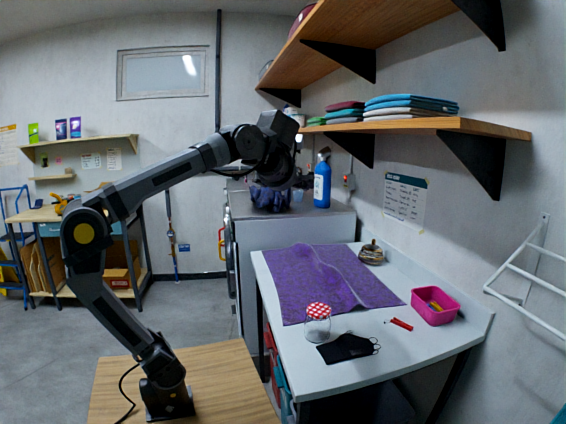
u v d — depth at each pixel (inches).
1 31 57.51
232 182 91.76
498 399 22.23
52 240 82.13
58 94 80.55
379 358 24.94
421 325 29.52
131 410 16.12
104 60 82.30
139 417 15.89
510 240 24.03
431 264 37.21
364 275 42.69
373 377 22.55
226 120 98.35
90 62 81.03
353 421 40.83
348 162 63.62
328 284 39.62
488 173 24.70
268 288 39.36
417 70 36.94
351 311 33.48
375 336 28.41
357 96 56.64
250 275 55.06
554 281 18.30
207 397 18.89
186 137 96.54
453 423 28.41
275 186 21.33
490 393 23.68
